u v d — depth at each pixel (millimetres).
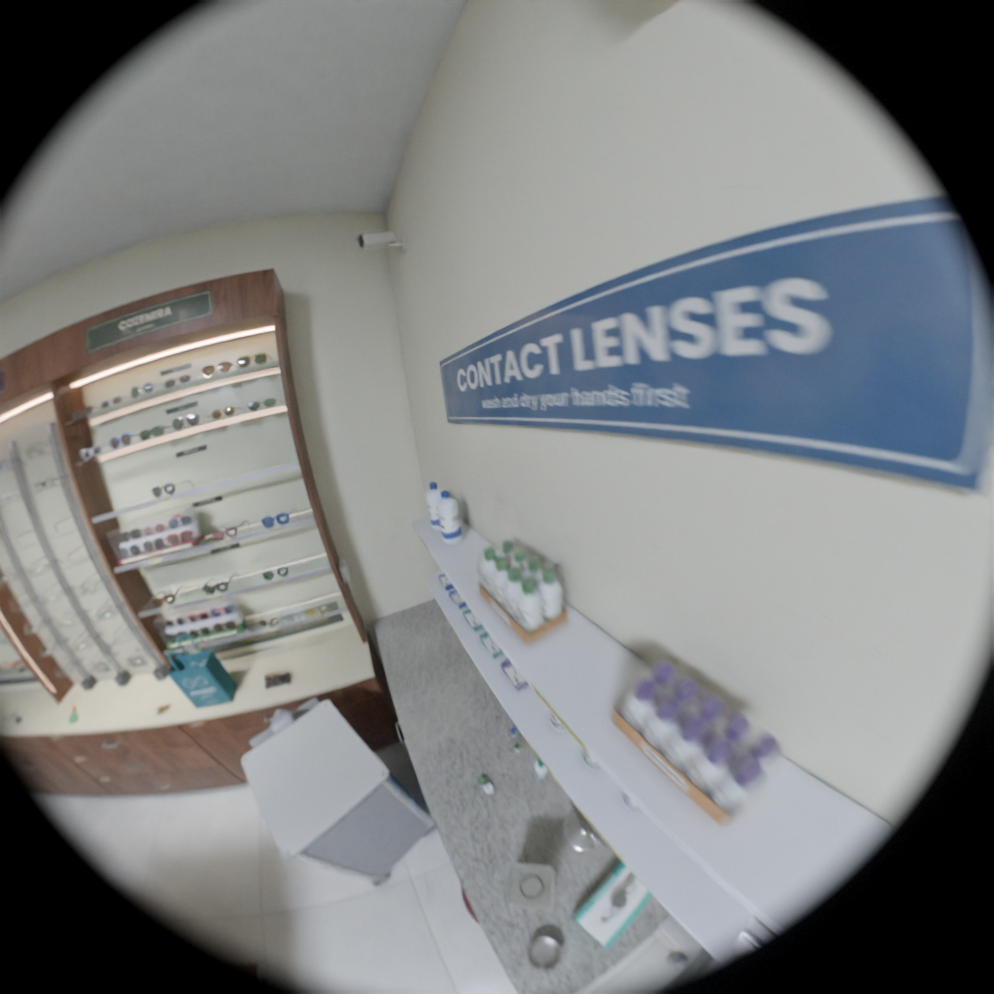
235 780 848
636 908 204
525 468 583
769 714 183
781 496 184
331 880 537
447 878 609
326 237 1025
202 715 763
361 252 1119
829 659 134
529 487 586
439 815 549
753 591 215
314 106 424
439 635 1373
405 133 635
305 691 998
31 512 491
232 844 558
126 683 766
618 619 417
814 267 105
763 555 205
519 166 337
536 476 554
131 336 594
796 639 169
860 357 98
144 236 585
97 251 474
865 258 70
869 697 90
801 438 154
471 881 356
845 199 64
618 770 221
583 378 370
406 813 695
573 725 294
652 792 184
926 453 66
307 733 745
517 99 267
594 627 462
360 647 1286
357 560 1426
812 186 79
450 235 610
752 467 207
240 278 755
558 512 515
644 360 279
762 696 195
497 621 521
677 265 206
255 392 1044
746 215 136
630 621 392
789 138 71
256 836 646
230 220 785
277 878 476
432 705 971
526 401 505
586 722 294
